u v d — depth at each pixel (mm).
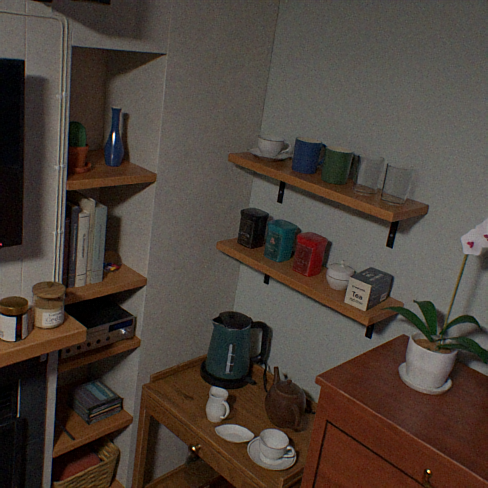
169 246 2037
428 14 1684
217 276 2259
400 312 1630
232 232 2235
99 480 2215
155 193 1918
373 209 1666
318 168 1994
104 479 2236
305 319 2147
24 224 1639
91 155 1977
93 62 1948
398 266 1860
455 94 1664
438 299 1785
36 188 1628
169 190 1954
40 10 1484
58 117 1605
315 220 2051
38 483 1968
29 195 1621
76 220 1801
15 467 1838
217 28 1875
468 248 1462
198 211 2077
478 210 1666
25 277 1695
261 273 2261
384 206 1676
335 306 1804
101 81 1989
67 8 1528
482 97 1616
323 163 1831
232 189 2159
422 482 1408
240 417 2000
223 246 2099
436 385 1568
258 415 2023
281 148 1992
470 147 1656
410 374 1586
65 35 1546
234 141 2086
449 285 1755
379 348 1746
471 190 1671
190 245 2105
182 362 2283
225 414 1958
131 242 2039
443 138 1704
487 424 1477
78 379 2344
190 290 2181
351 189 1799
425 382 1563
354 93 1877
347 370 1609
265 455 1802
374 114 1840
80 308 2049
